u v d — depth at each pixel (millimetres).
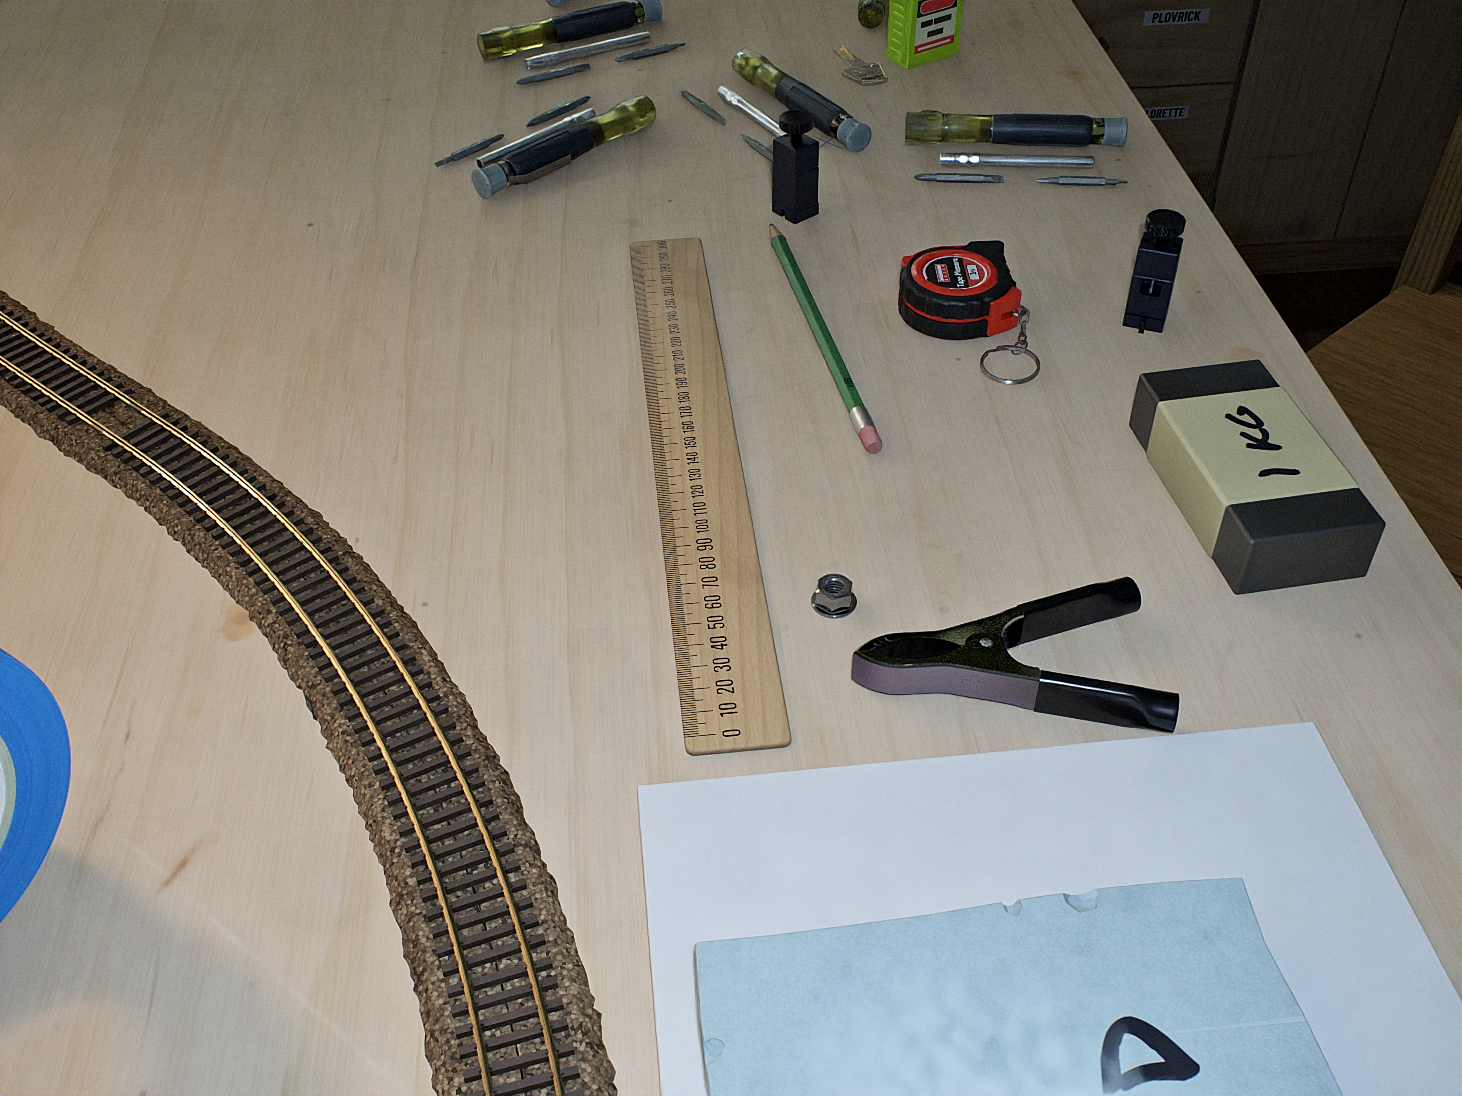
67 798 453
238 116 795
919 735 466
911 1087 354
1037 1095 352
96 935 416
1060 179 724
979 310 616
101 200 729
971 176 727
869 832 433
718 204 717
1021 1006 370
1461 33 2265
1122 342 626
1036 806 440
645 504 552
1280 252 2576
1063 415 589
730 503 547
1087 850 428
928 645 484
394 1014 397
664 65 835
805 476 563
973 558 527
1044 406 593
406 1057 387
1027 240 689
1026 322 624
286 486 562
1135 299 625
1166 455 549
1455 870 426
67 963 410
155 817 447
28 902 425
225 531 534
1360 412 1564
